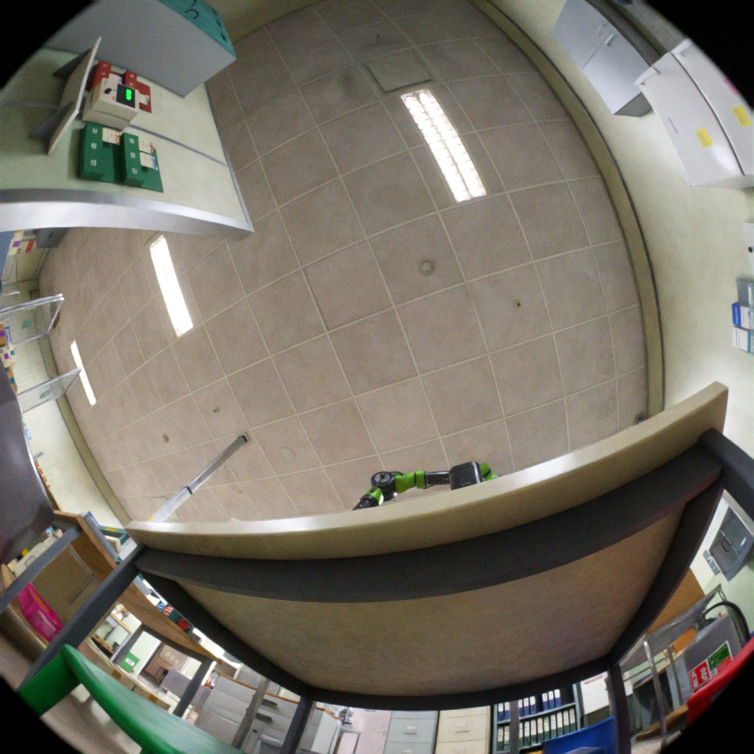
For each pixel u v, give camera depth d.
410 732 1.291
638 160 1.027
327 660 0.405
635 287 1.808
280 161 2.041
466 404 2.444
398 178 1.963
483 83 1.489
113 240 2.551
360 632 0.330
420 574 0.217
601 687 0.965
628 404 2.132
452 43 1.337
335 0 1.167
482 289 2.133
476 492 0.235
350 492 2.951
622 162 1.209
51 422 3.312
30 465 0.518
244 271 2.417
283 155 2.018
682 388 1.472
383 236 2.140
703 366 1.156
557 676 0.345
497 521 0.225
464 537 0.236
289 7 1.168
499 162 1.761
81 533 0.713
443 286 2.184
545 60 1.078
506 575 0.182
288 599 0.242
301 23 1.370
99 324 2.992
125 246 2.547
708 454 0.141
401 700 0.450
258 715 0.854
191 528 0.336
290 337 2.537
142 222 0.854
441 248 2.092
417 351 2.381
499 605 0.266
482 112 1.617
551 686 0.326
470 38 1.263
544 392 2.281
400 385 2.496
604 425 2.246
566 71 0.993
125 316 2.842
